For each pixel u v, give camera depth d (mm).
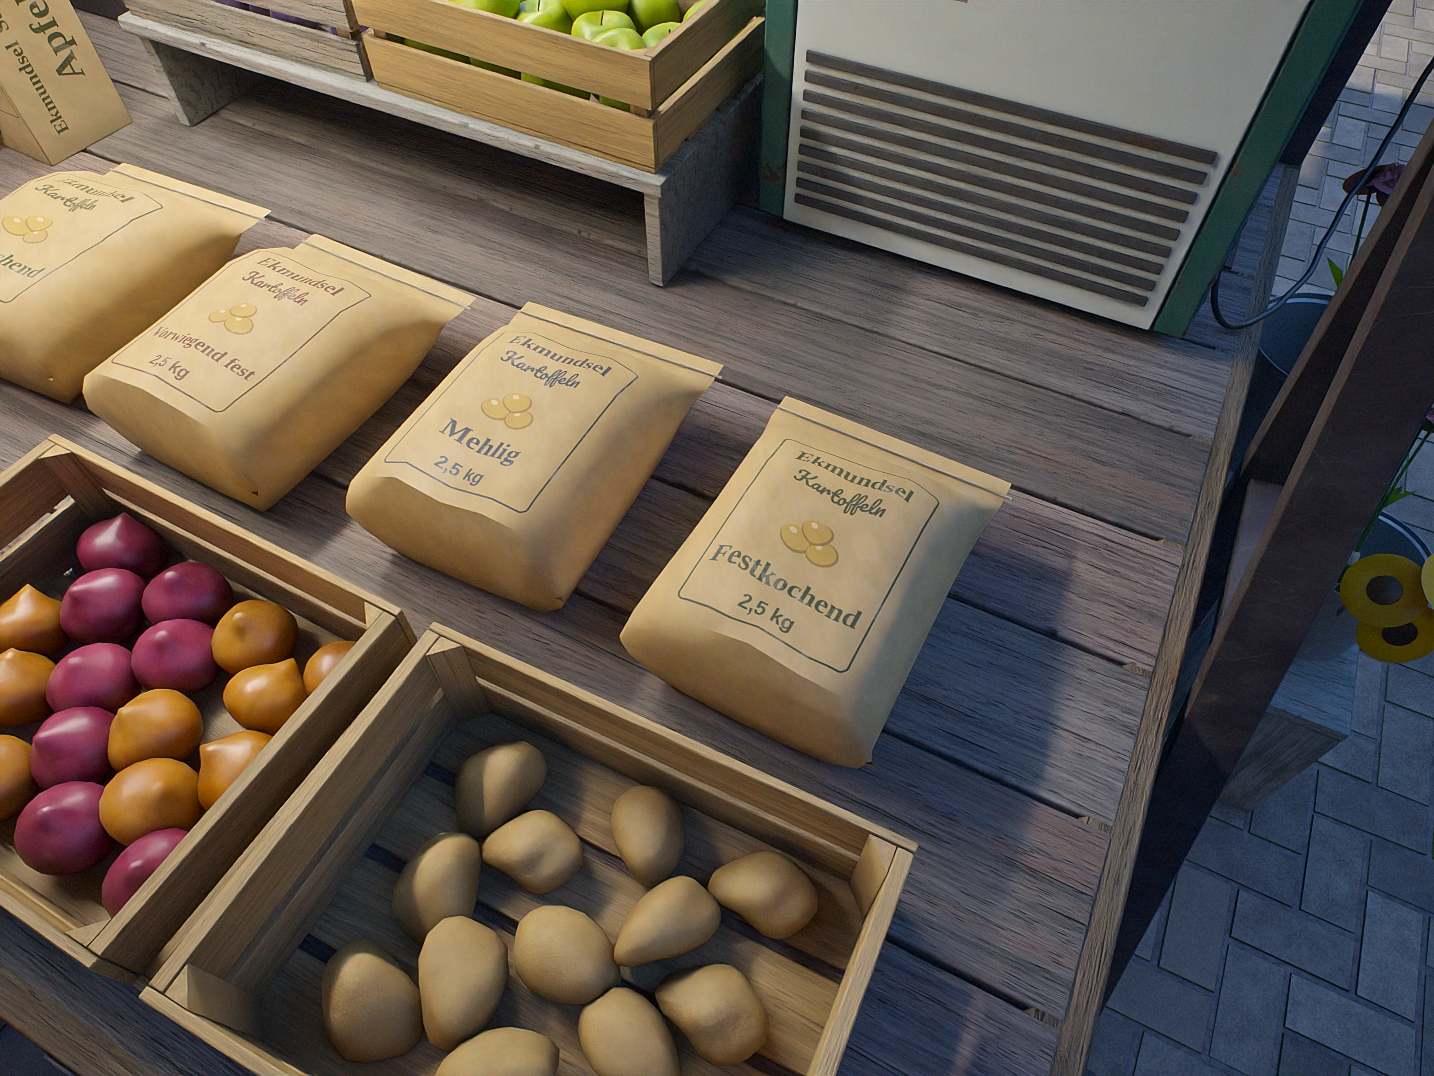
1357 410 578
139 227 929
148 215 939
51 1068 1476
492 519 701
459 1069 546
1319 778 1787
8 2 1064
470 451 742
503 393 776
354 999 563
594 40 947
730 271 1067
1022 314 1028
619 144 926
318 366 822
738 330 1007
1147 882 869
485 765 653
